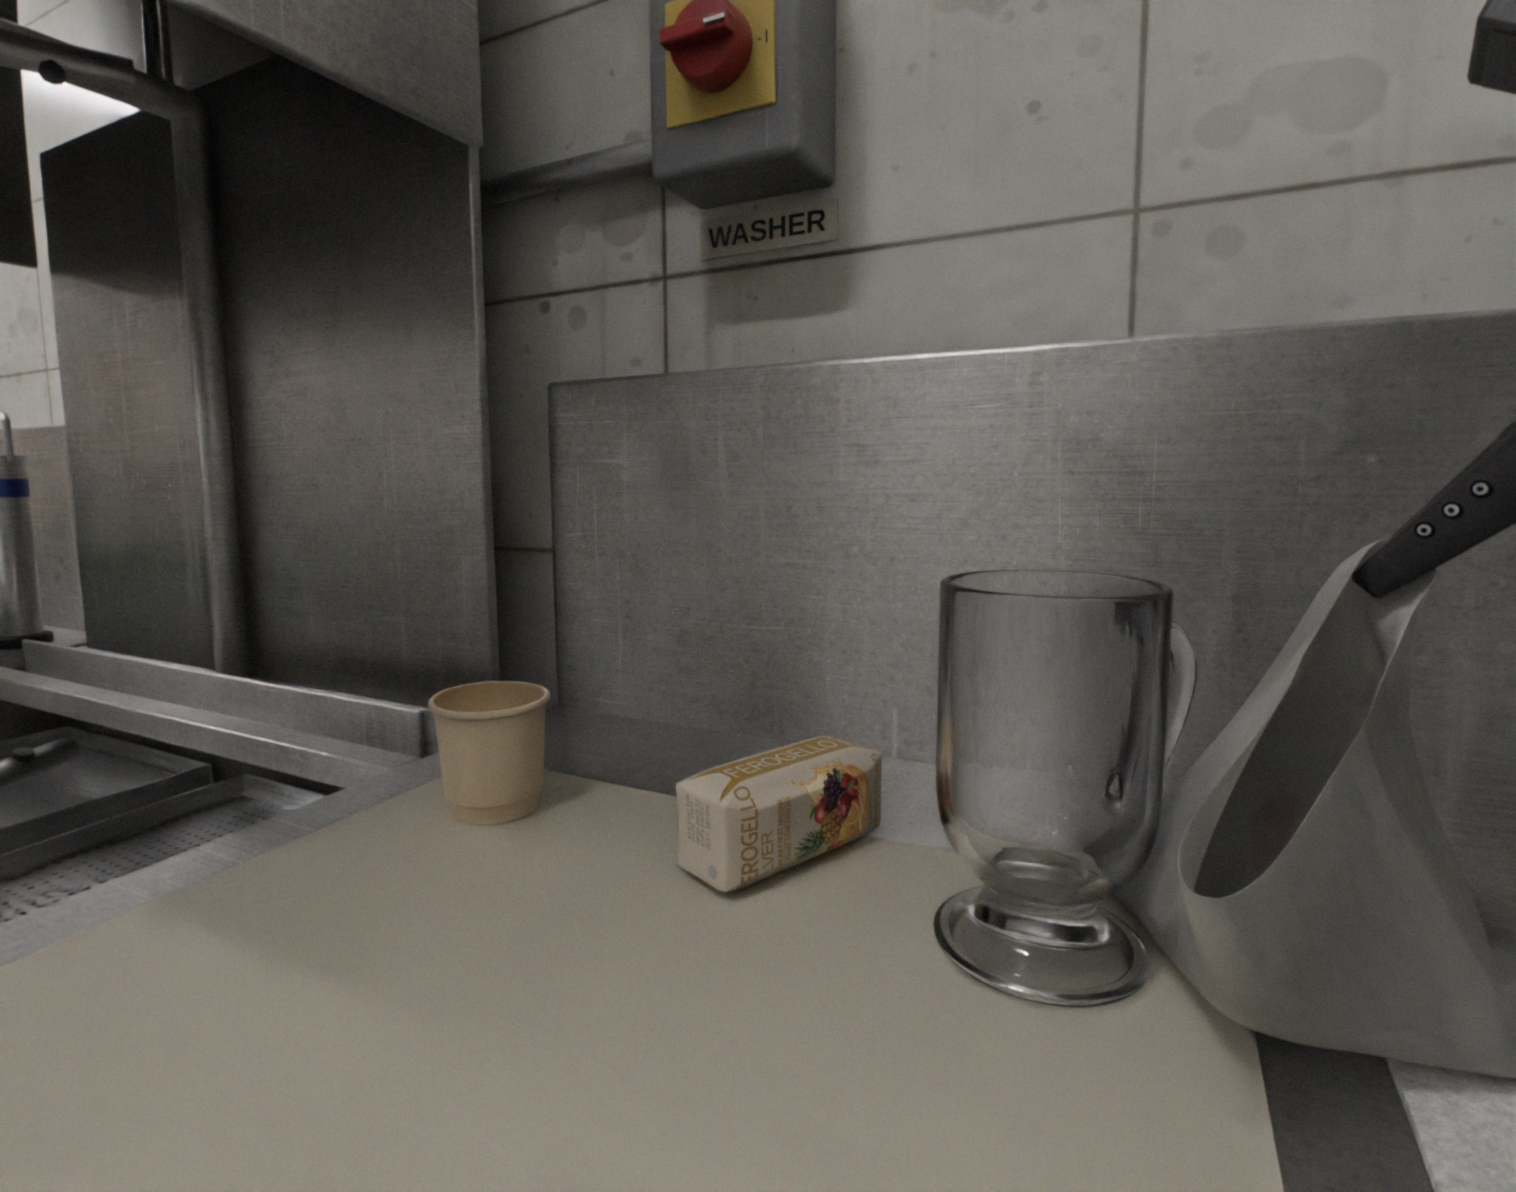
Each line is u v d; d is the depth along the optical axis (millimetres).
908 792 452
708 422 543
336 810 434
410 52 487
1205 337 406
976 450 464
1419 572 222
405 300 600
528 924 319
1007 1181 201
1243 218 413
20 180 815
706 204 537
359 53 457
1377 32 381
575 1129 218
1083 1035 253
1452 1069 232
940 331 490
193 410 740
